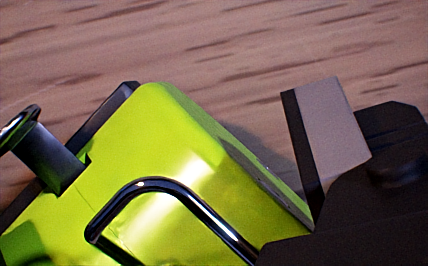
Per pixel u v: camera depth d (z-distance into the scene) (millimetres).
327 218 98
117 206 122
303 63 187
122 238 146
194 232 144
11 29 187
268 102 188
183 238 145
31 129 154
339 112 128
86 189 151
